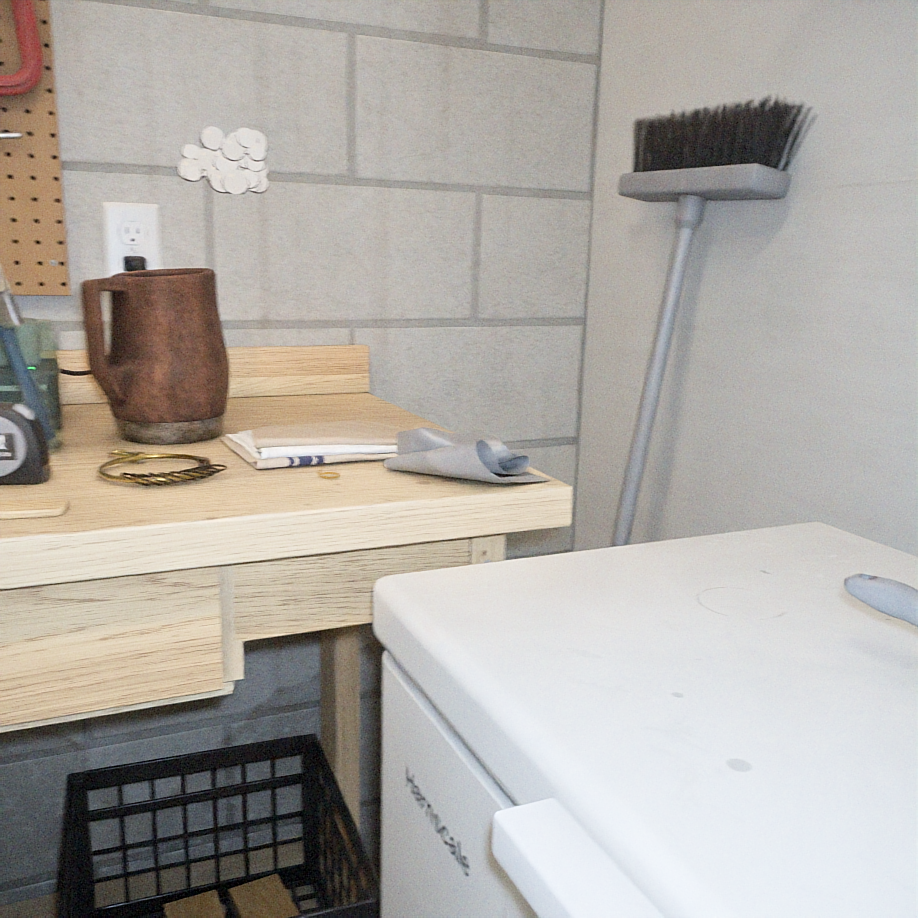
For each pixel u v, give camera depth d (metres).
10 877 1.285
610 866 0.406
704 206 1.121
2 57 1.049
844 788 0.438
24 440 0.756
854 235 0.968
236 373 1.239
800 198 1.033
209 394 0.941
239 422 1.070
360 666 1.439
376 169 1.277
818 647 0.599
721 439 1.186
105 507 0.705
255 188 1.215
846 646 0.602
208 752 1.229
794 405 1.064
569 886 0.393
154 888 1.307
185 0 1.134
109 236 1.151
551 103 1.364
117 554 0.658
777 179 1.007
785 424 1.079
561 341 1.460
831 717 0.507
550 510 0.803
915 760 0.464
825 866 0.381
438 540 0.765
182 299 0.911
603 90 1.379
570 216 1.418
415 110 1.282
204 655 0.735
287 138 1.219
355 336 1.319
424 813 0.649
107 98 1.121
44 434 0.784
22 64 1.042
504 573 0.725
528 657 0.573
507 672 0.552
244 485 0.782
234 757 1.244
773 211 1.073
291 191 1.236
